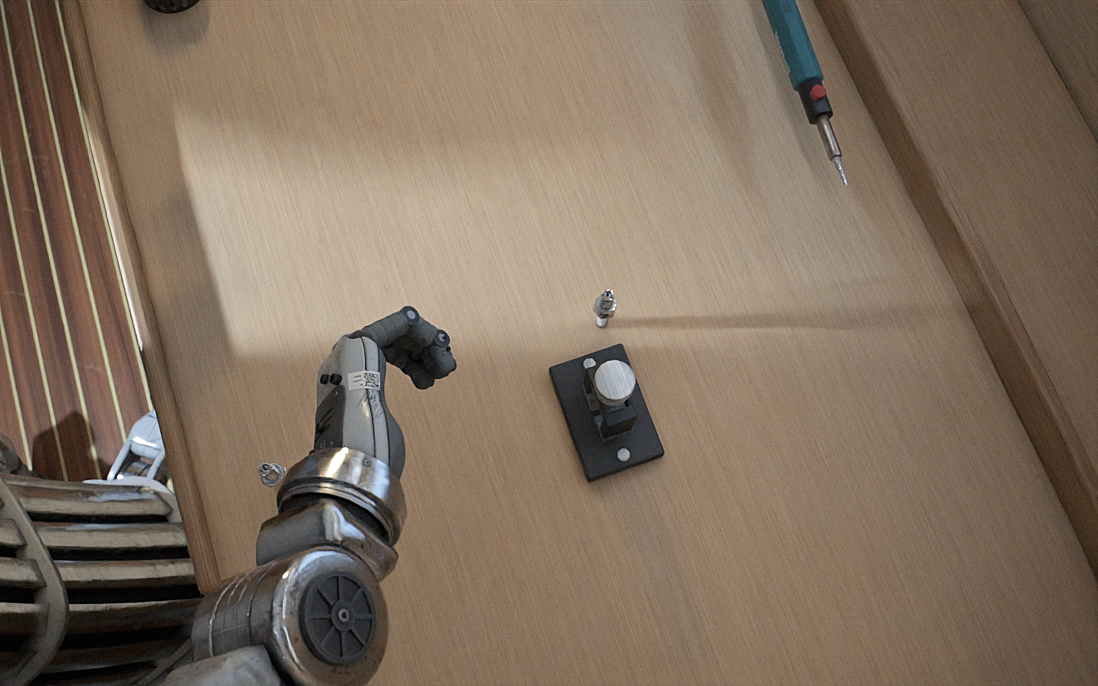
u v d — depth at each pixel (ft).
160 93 2.791
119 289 5.728
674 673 2.382
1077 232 2.749
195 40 2.844
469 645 2.387
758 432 2.559
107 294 5.717
